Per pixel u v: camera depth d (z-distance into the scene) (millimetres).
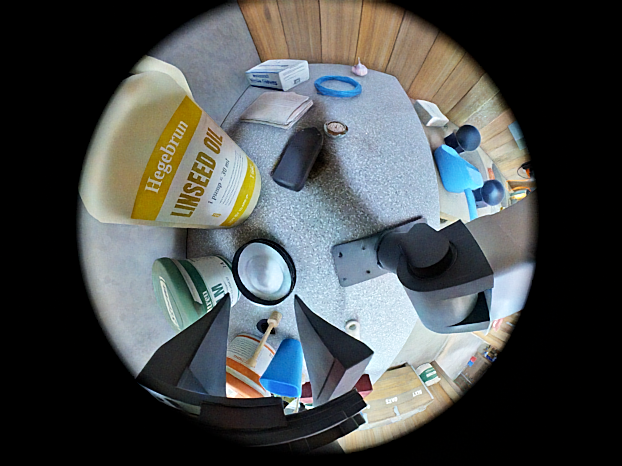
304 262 178
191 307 73
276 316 161
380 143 180
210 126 70
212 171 86
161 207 52
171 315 69
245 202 158
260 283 149
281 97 187
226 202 123
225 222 148
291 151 169
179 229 187
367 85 197
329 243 176
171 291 67
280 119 178
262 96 197
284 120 178
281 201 190
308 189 187
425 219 150
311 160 167
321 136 167
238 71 169
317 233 180
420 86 172
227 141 100
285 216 187
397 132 177
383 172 175
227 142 100
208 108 165
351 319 160
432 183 161
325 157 188
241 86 220
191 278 98
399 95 184
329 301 168
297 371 93
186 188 67
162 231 141
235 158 116
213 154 81
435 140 226
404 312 147
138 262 79
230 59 114
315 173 188
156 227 126
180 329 66
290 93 182
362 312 159
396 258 105
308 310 73
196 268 117
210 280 124
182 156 52
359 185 178
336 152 187
